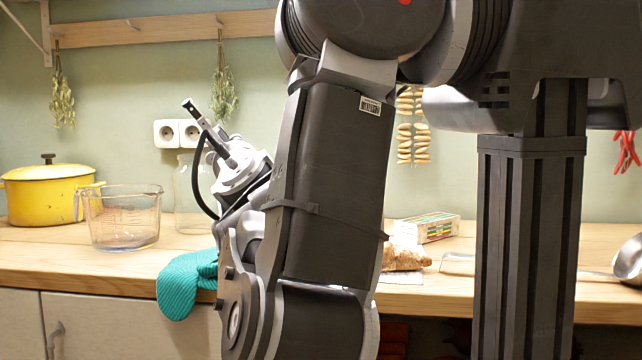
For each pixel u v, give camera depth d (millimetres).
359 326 296
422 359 963
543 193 386
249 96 1177
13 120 1317
